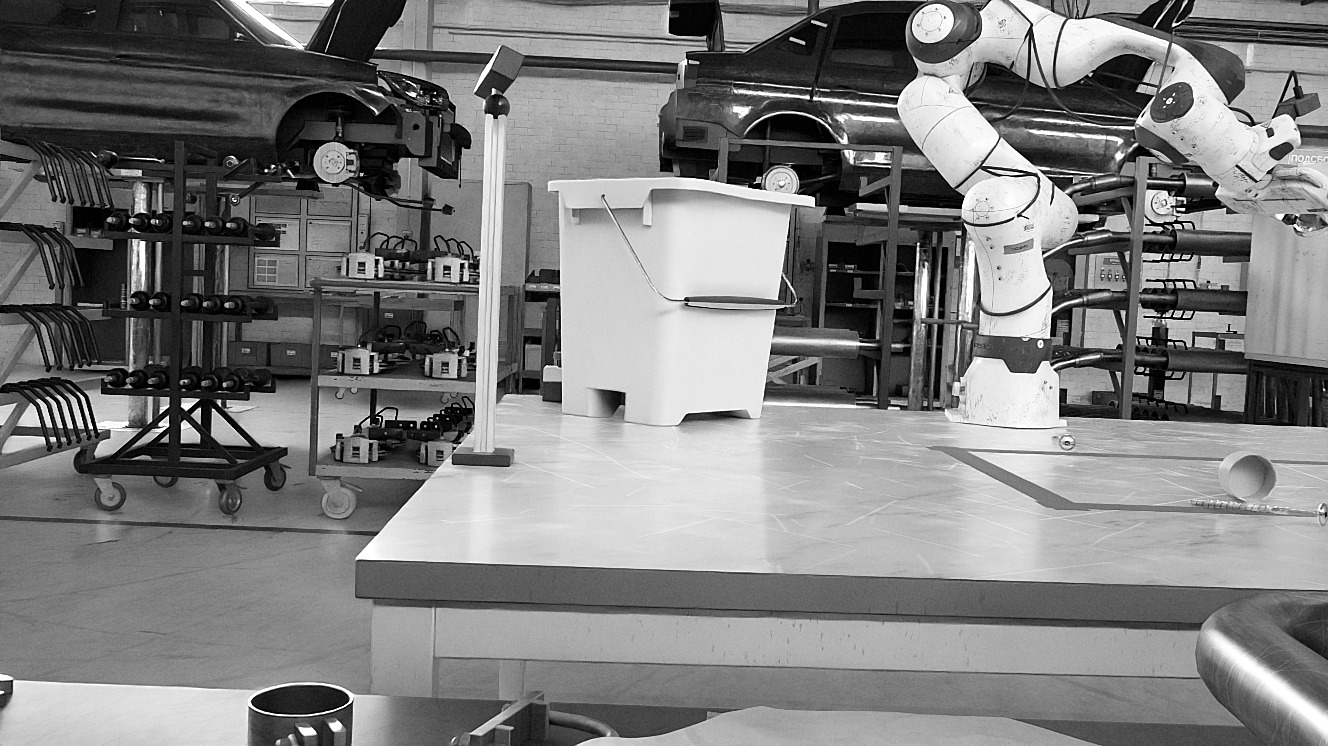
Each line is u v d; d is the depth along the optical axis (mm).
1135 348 5903
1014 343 1956
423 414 9818
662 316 1725
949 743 737
